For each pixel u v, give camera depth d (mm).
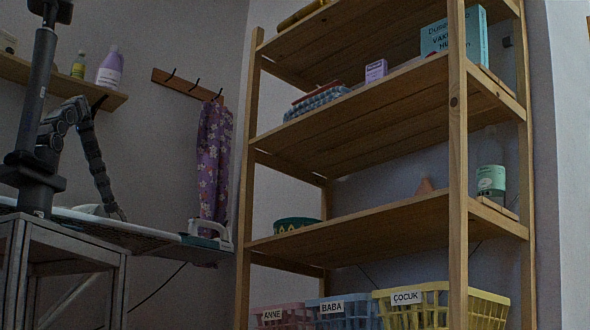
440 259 1851
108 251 1374
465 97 1344
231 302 2631
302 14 1847
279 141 1872
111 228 1726
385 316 1458
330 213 2197
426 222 1548
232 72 2746
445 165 1875
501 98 1514
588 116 1881
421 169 1943
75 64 1995
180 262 2469
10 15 1896
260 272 2504
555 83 1653
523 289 1588
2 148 1855
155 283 2369
